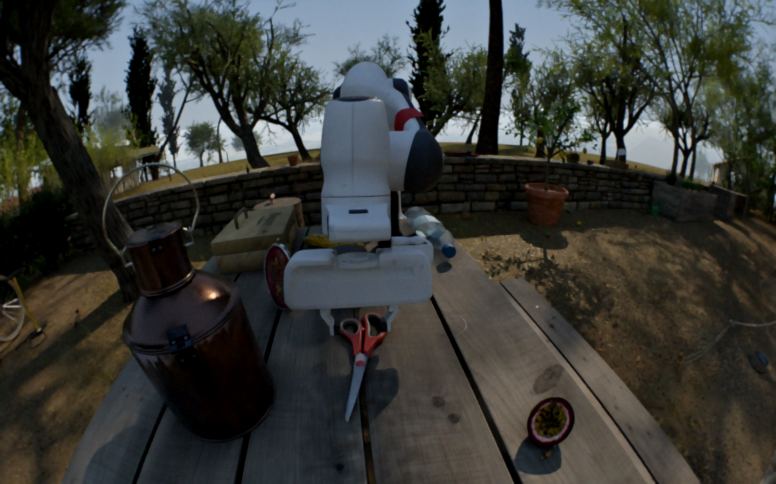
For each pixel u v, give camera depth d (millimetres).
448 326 453
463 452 245
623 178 3674
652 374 950
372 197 323
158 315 199
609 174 3606
